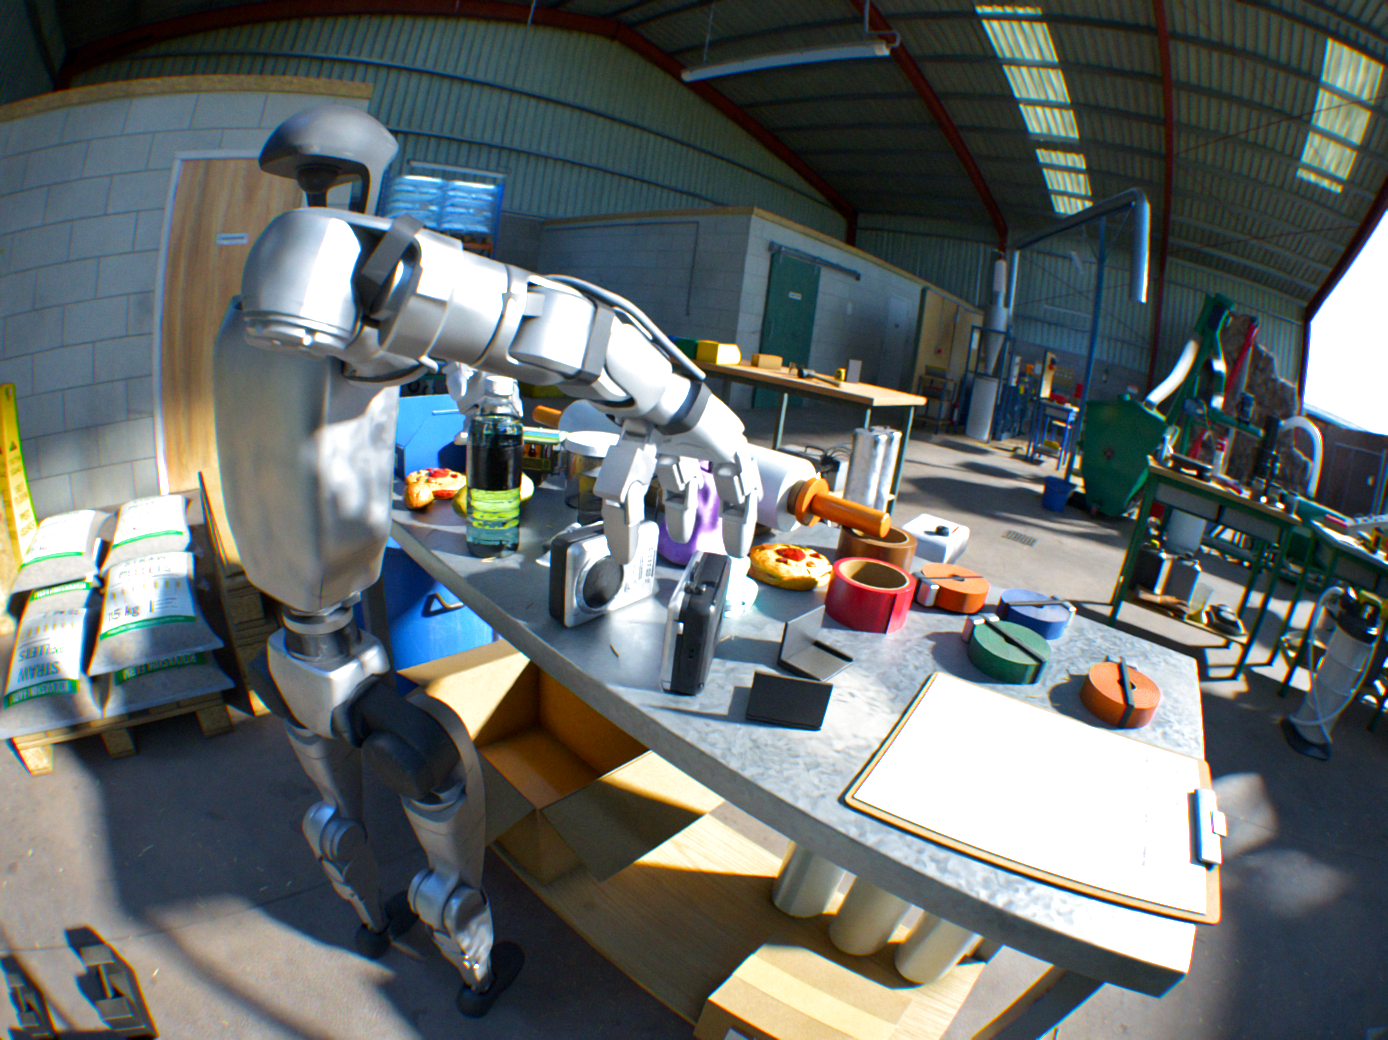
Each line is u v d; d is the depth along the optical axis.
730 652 0.551
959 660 0.568
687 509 0.497
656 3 8.407
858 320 9.619
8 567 1.076
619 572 0.581
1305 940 0.520
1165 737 0.422
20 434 1.625
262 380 0.408
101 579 1.465
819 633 0.603
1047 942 0.242
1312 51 2.287
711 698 0.477
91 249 1.744
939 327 8.503
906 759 0.409
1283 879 0.793
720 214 7.236
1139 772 0.372
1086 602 2.886
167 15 3.246
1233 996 0.510
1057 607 0.654
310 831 0.670
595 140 10.092
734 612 0.618
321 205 0.476
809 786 0.383
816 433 6.848
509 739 1.266
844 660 0.546
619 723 0.470
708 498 0.706
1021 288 14.419
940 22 6.922
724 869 0.989
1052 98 7.714
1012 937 0.259
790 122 12.616
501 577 0.634
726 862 1.008
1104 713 0.458
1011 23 6.189
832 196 16.041
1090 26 5.142
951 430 9.079
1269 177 5.715
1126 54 5.403
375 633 1.049
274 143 0.357
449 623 1.289
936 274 16.049
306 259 0.219
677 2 8.316
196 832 0.850
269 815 1.008
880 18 7.237
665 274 7.994
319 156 0.378
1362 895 0.494
